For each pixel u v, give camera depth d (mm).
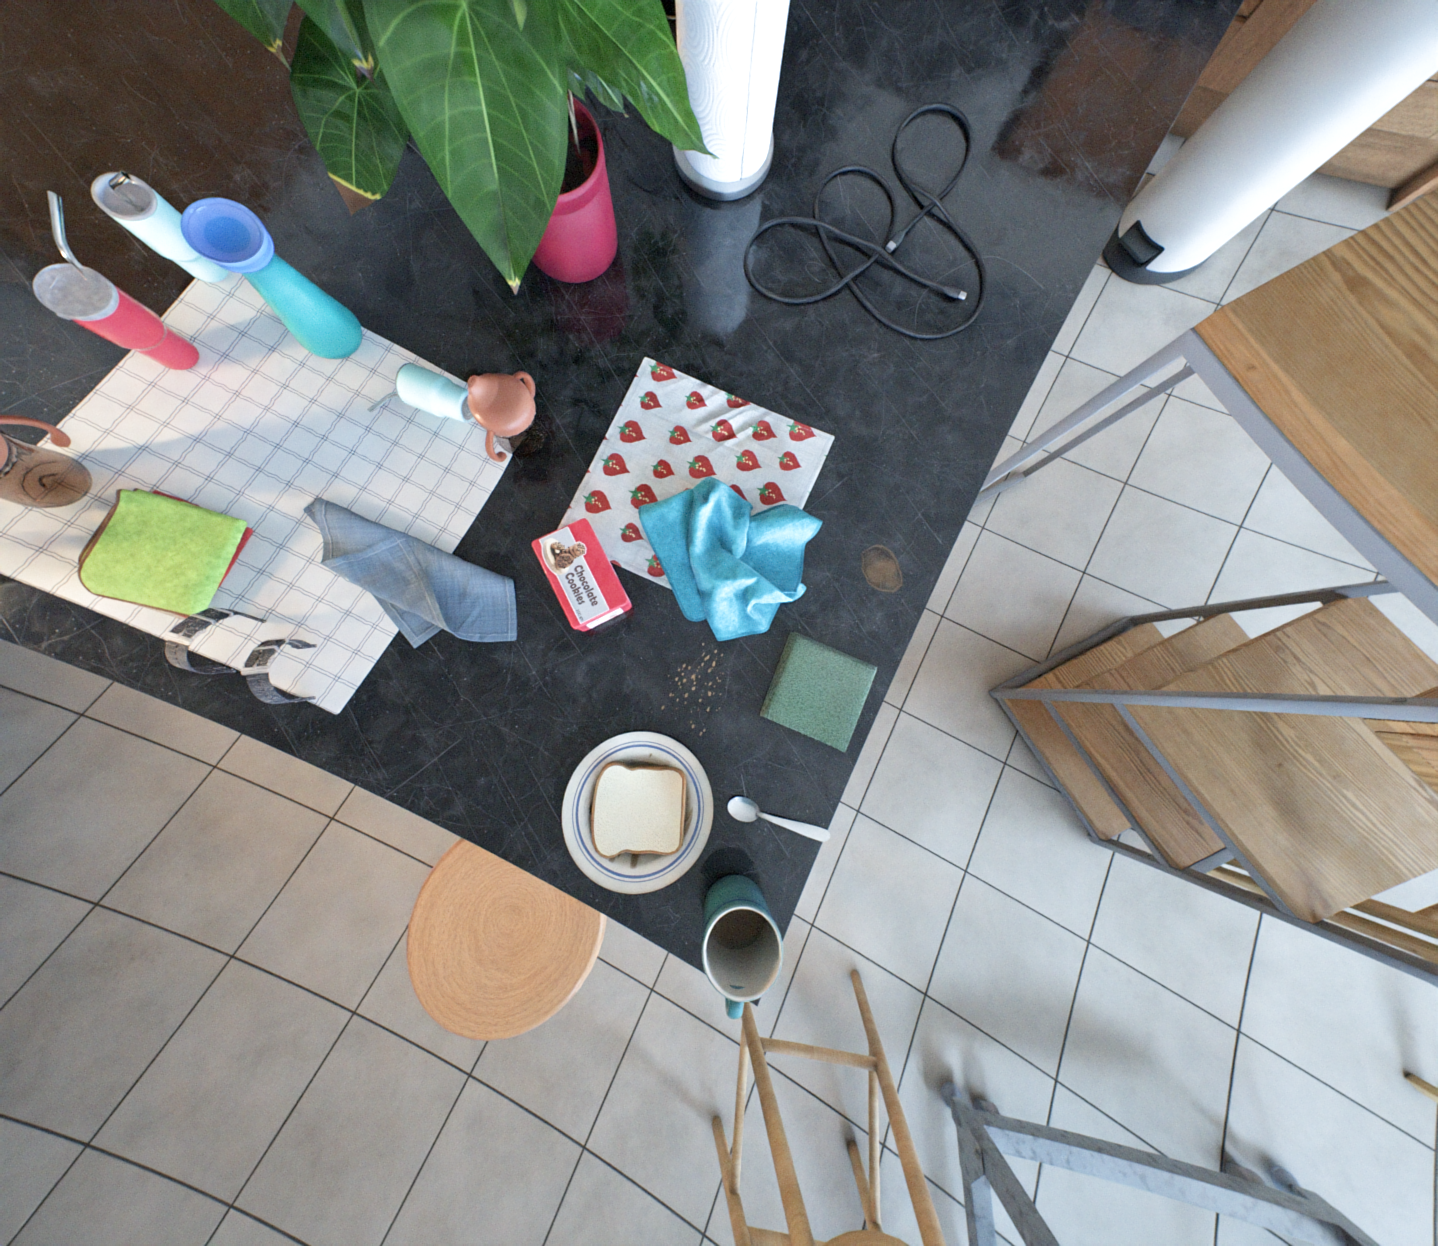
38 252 732
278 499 692
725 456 726
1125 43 848
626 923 620
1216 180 1620
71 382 707
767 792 651
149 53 783
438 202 773
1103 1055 1452
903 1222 1378
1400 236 715
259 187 763
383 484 700
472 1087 1384
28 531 674
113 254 737
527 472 712
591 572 641
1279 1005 1492
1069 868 1521
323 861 1456
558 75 441
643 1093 1392
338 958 1421
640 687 667
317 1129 1368
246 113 778
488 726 652
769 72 683
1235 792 1105
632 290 765
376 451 708
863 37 842
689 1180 1371
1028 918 1495
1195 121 1896
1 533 673
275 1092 1377
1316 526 1719
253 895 1440
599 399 734
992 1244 1283
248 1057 1387
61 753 1488
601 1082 1393
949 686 1596
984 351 768
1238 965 1502
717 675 674
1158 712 1126
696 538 661
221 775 1486
